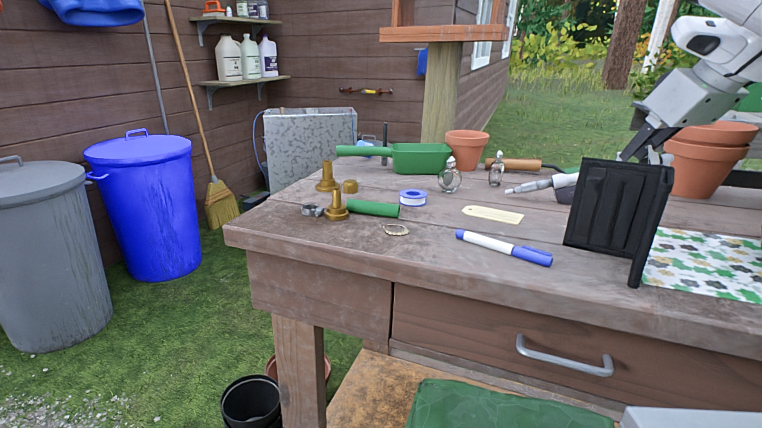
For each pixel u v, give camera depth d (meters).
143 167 1.838
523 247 0.537
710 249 0.553
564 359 0.492
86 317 1.681
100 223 2.195
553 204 0.721
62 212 1.491
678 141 0.726
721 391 0.462
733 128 0.729
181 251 2.120
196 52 2.605
